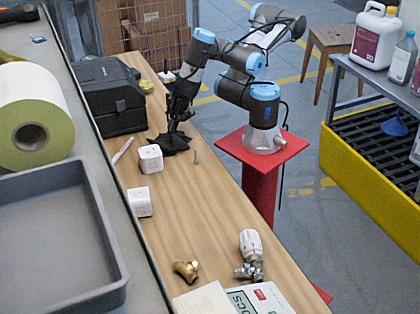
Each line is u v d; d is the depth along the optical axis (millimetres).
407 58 1960
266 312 850
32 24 949
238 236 1084
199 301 823
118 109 1348
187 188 1222
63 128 553
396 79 2046
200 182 1240
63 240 470
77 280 430
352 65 2205
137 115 1396
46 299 414
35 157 559
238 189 1215
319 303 935
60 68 787
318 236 2264
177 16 3095
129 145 1381
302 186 2559
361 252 2179
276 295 898
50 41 878
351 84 3465
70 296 416
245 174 1509
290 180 2602
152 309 408
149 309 408
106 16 2946
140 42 3063
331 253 2178
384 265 2115
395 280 2048
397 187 2095
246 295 872
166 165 1301
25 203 515
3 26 943
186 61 1259
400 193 2063
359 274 2078
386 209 2197
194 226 1112
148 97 1604
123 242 471
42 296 416
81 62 1436
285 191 2529
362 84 3195
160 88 1653
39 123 535
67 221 491
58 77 761
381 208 2233
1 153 538
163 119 1491
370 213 2338
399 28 2052
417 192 1998
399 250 2184
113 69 1400
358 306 1947
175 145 1326
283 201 2466
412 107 1896
